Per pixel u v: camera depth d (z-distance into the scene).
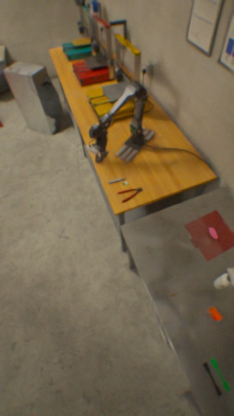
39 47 3.073
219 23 0.933
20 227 2.035
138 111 1.306
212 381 0.803
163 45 1.455
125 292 1.736
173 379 1.394
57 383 1.363
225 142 1.235
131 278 1.799
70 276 1.798
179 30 1.228
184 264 1.090
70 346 1.507
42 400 1.293
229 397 0.767
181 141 1.575
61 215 2.114
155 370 1.429
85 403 1.300
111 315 1.638
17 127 2.846
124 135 1.602
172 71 1.480
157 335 1.562
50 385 1.352
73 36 3.147
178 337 0.907
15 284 1.743
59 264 1.851
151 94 1.930
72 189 2.284
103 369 1.428
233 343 0.887
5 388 1.315
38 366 1.418
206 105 1.277
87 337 1.546
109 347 1.512
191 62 1.251
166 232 1.185
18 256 1.878
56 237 1.988
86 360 1.458
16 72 2.090
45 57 3.236
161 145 1.549
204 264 1.089
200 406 0.754
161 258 1.107
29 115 2.603
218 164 1.371
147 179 1.381
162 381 1.388
